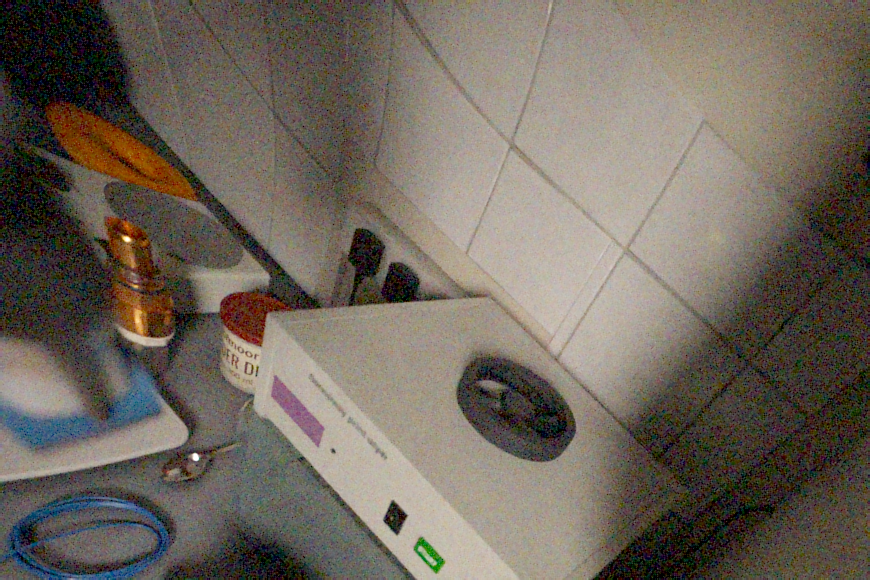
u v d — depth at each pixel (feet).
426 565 1.150
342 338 1.161
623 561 1.993
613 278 1.569
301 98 1.939
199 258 1.876
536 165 1.552
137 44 2.304
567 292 1.669
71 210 0.233
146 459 1.531
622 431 1.551
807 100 1.216
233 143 2.222
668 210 1.407
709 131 1.297
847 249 1.252
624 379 1.686
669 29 1.304
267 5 1.887
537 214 1.613
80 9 2.131
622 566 2.005
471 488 1.083
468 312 1.511
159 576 1.363
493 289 1.834
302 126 1.984
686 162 1.342
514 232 1.681
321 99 1.891
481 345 1.438
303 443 1.218
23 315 0.225
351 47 1.756
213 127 2.250
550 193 1.563
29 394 0.289
